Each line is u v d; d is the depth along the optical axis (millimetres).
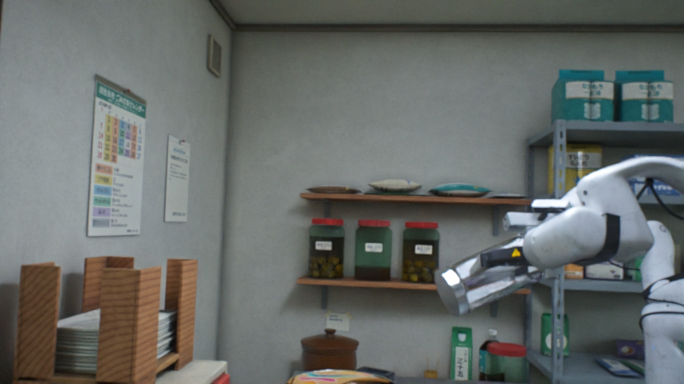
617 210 780
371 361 2477
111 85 1491
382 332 2481
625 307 2392
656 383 1363
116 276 1032
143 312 1045
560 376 1981
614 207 782
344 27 2560
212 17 2325
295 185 2556
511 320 2433
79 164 1353
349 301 2502
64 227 1298
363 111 2548
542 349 2302
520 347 2124
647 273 1506
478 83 2507
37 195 1193
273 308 2532
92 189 1407
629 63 2452
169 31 1878
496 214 2457
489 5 2290
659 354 1361
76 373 1060
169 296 1348
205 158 2290
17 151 1124
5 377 1109
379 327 2483
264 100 2594
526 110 2481
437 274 1154
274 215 2557
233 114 2603
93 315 1208
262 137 2584
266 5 2373
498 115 2491
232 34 2626
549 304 2422
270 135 2581
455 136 2503
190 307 1313
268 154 2577
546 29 2477
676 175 790
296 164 2562
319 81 2575
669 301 1396
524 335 2419
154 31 1759
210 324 2425
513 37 2505
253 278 2548
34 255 1189
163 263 1887
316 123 2564
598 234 759
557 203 1259
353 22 2536
